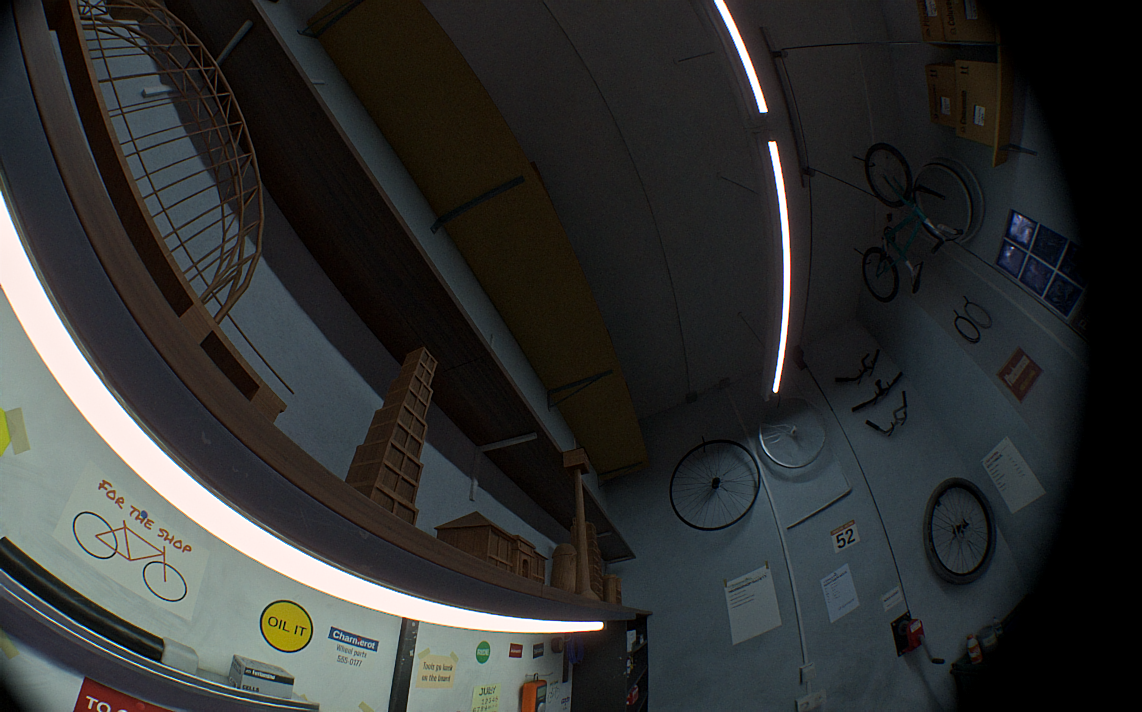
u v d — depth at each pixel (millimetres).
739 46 478
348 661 220
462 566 202
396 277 492
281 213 423
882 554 449
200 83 231
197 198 267
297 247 446
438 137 856
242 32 197
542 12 829
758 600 872
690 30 739
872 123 563
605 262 1597
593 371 1393
